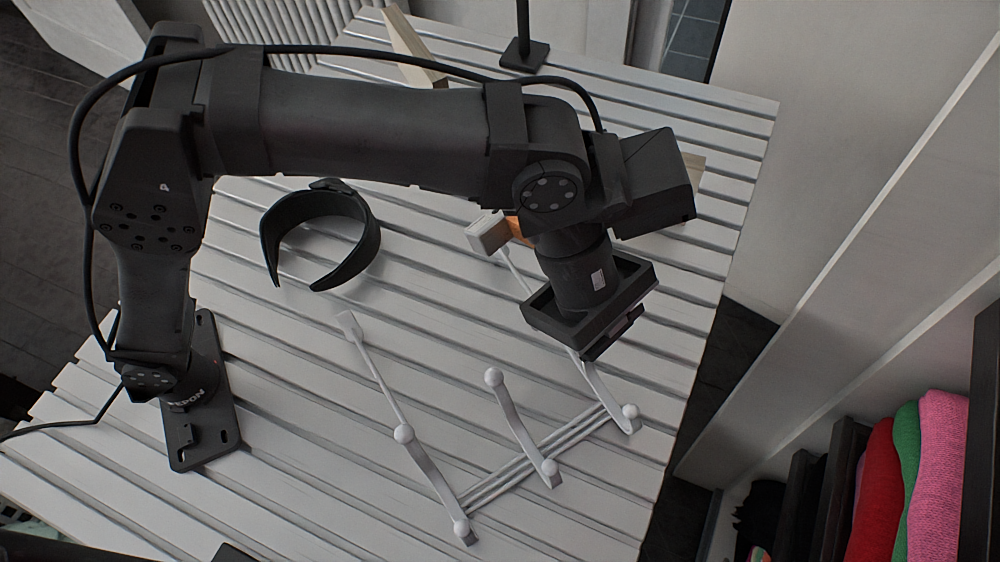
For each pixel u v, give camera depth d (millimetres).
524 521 595
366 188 826
